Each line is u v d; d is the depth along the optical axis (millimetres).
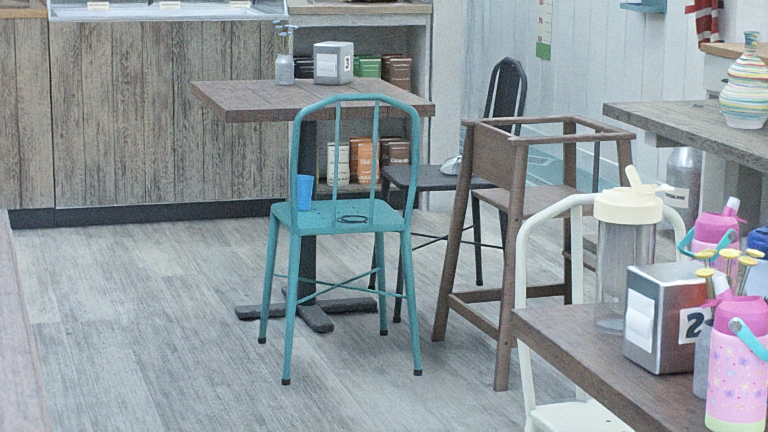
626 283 2077
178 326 4728
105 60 5891
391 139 6531
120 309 4906
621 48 7007
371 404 4044
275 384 4194
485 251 5760
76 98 5891
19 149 5899
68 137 5916
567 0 7586
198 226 6107
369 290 4326
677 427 1827
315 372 4302
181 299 5034
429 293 5155
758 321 1767
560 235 6044
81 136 5931
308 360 4410
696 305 2011
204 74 6020
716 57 5262
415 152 4124
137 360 4386
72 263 5486
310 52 6416
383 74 6445
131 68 5928
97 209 6087
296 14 6072
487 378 4273
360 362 4399
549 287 4690
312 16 6115
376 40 6491
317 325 4653
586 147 7451
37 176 5915
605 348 2136
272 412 3972
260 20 6039
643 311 2032
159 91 5982
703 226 2241
